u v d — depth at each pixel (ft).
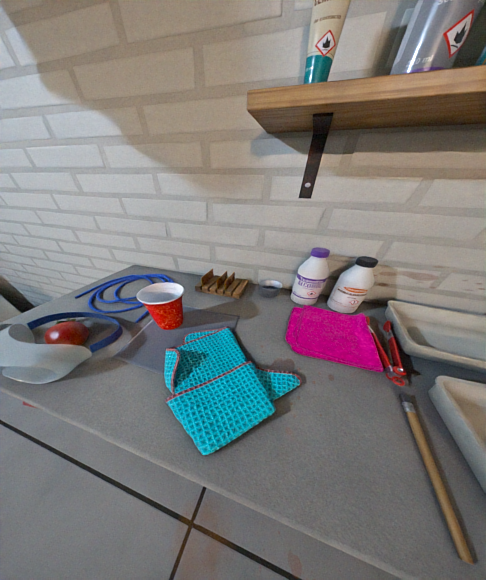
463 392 0.846
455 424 0.726
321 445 0.709
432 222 1.124
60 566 1.707
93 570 1.692
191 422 0.729
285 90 0.688
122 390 0.880
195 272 2.004
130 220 1.802
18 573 1.672
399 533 0.532
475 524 0.549
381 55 0.809
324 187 1.171
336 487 0.611
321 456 0.680
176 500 2.075
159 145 1.301
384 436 0.739
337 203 1.210
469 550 0.510
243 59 0.932
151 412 0.798
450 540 0.524
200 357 1.026
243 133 1.122
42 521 1.929
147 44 1.000
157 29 0.951
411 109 0.706
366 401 0.858
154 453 0.678
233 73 0.973
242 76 0.970
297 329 1.248
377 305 1.555
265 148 1.134
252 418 0.746
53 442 2.510
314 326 1.272
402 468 0.656
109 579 1.656
